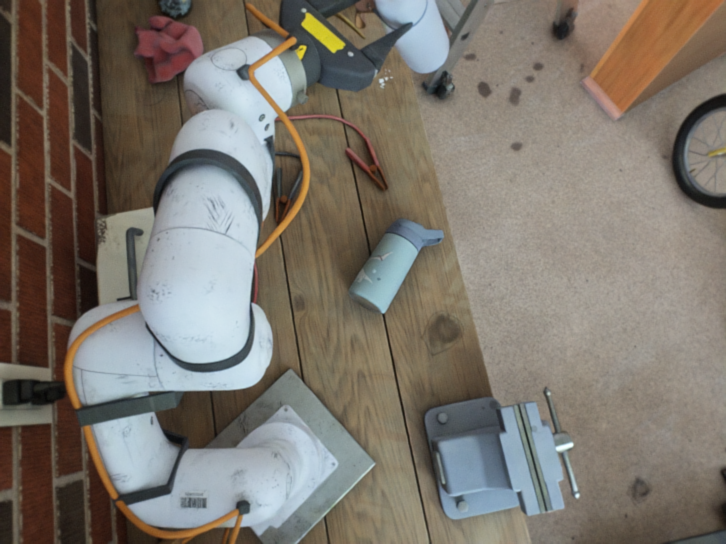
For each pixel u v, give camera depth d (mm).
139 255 702
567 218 1817
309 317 830
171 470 498
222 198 354
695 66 1903
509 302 1733
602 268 1766
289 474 537
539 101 1949
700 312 1722
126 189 893
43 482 578
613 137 1906
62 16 847
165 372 388
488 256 1778
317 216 878
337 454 763
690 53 1668
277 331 824
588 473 1583
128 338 385
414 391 797
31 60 722
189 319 317
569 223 1812
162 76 927
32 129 692
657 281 1753
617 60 1766
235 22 990
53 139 745
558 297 1738
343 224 874
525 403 672
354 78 504
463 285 844
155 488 473
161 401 424
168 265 317
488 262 1772
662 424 1623
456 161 1879
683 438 1611
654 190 1846
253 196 371
